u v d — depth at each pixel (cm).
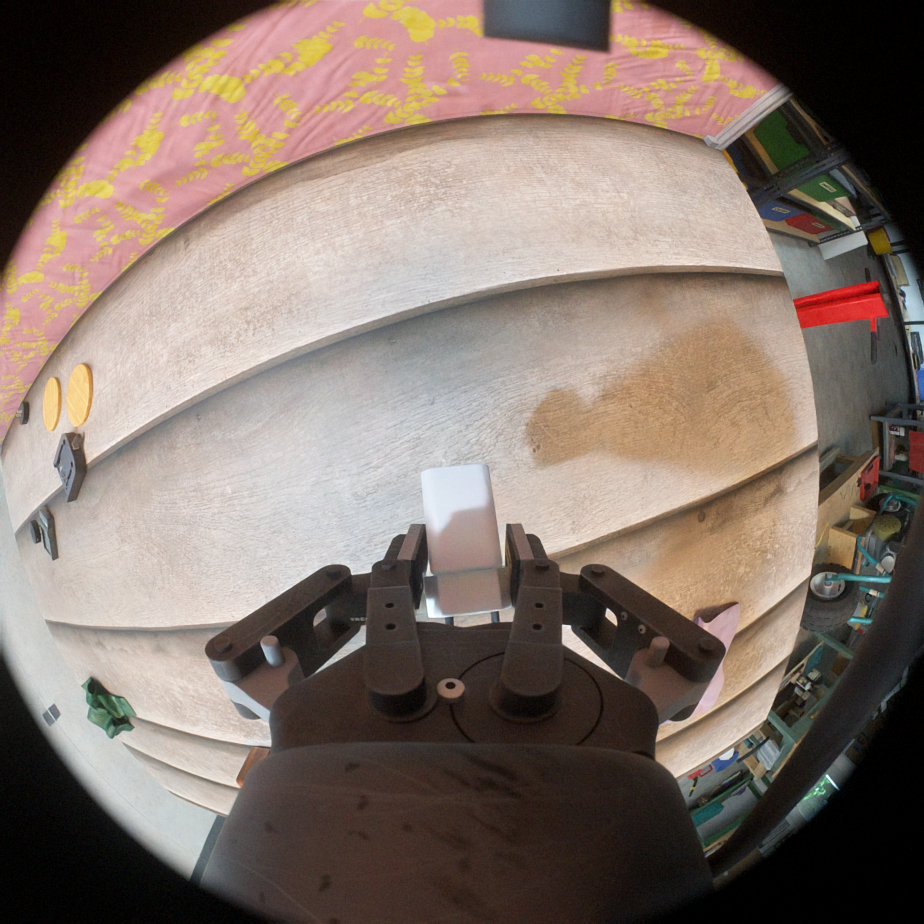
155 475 32.8
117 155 9.3
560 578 11.5
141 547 33.9
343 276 31.1
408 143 28.9
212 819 79.4
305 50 10.9
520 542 13.6
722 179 29.8
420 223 30.7
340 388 32.7
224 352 31.5
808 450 36.0
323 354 32.2
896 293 98.8
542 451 34.3
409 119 27.2
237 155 22.3
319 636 10.3
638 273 32.1
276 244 30.1
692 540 36.5
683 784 174.8
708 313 32.9
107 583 34.5
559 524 35.3
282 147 24.8
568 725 5.3
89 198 11.1
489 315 32.3
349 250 30.8
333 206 29.8
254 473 33.4
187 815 65.4
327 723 5.2
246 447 33.0
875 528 65.2
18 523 31.5
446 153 29.3
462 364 32.9
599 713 5.4
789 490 36.6
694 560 36.9
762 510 36.7
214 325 31.0
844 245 85.0
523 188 30.4
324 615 35.8
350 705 5.8
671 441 34.7
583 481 34.8
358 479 33.9
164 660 36.5
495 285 31.9
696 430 34.7
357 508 34.3
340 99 20.3
